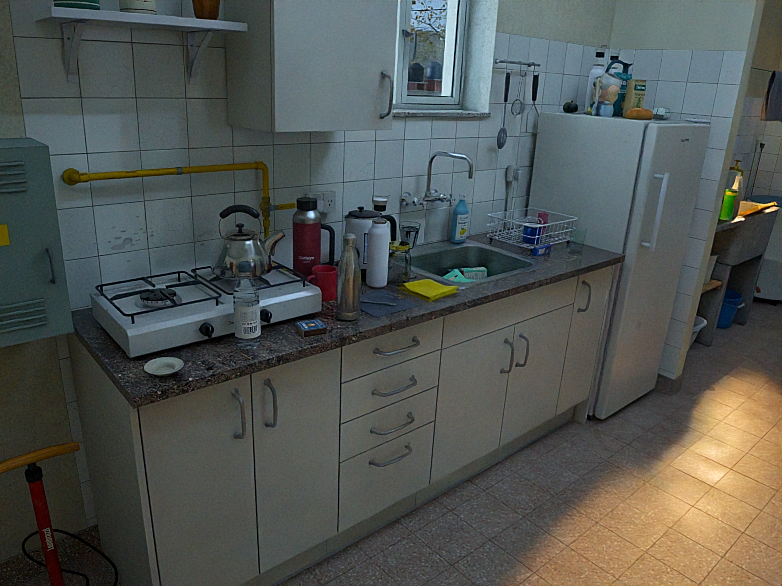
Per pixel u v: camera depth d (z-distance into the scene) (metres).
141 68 1.670
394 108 2.511
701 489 2.468
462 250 2.613
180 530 1.522
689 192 2.793
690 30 2.805
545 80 2.859
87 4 1.384
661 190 2.491
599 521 2.263
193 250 1.936
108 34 1.588
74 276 1.715
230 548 1.652
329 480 1.836
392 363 1.869
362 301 1.891
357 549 2.077
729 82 2.720
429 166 2.438
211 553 1.612
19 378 1.693
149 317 1.511
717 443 2.804
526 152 2.922
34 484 1.537
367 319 1.771
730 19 2.662
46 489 1.837
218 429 1.510
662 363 3.244
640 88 2.682
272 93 1.645
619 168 2.580
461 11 2.598
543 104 2.904
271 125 1.680
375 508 2.027
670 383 3.217
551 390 2.598
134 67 1.657
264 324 1.651
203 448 1.497
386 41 1.828
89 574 1.902
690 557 2.094
